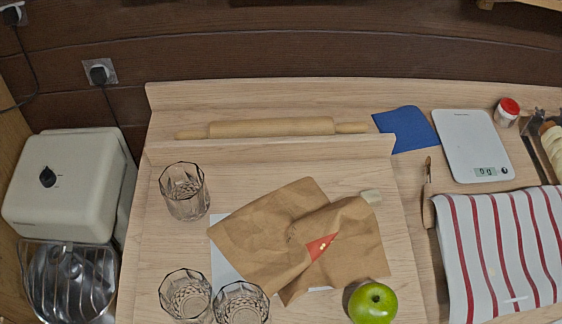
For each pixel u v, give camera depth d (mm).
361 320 529
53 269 878
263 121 807
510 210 674
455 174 781
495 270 605
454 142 839
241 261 629
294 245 640
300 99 895
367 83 866
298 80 856
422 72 870
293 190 740
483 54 827
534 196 686
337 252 661
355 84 866
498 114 895
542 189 702
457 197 686
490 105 937
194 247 661
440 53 826
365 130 837
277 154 766
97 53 766
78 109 890
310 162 791
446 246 618
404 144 846
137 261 653
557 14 723
